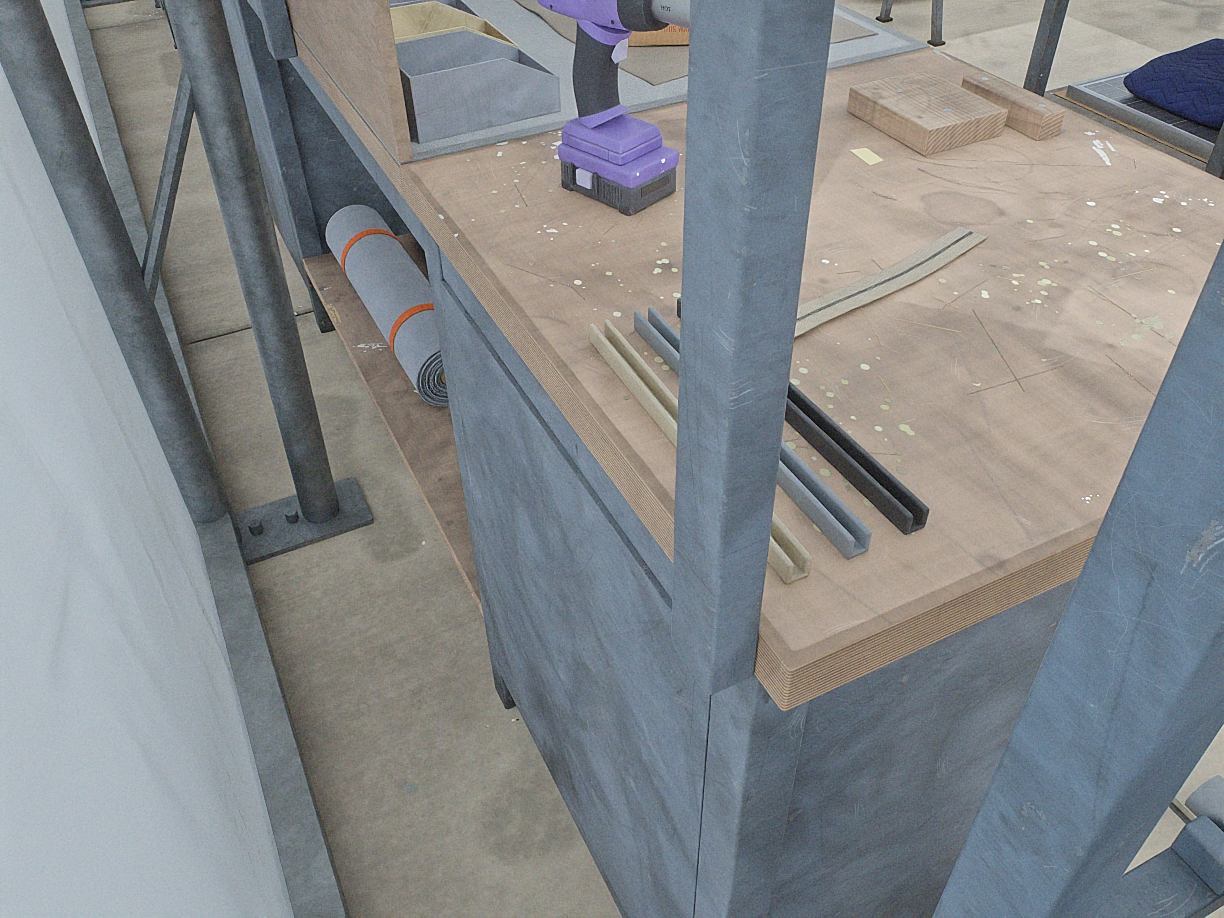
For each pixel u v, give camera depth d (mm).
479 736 1588
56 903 452
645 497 709
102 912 517
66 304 1180
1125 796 375
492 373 1004
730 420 472
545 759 1422
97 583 793
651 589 760
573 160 1010
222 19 1361
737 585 557
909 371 792
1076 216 974
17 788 452
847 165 1069
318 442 1836
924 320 845
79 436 945
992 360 800
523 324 856
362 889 1405
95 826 556
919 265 903
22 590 570
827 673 602
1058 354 804
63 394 950
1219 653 321
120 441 1218
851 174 1053
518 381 942
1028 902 448
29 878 429
